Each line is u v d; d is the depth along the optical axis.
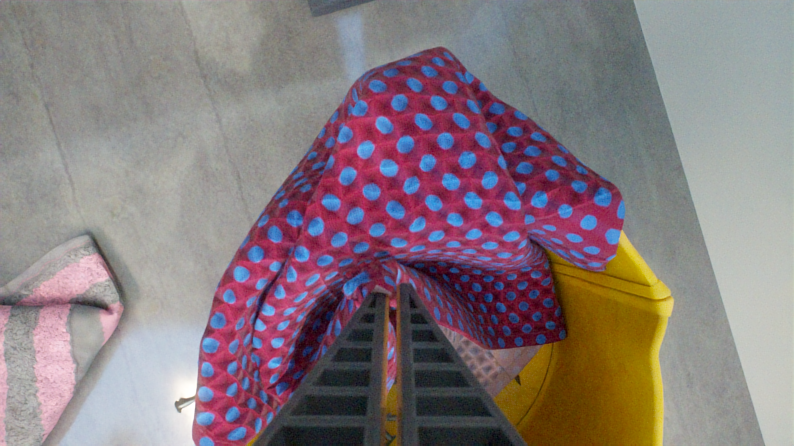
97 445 0.338
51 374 0.309
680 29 0.318
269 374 0.223
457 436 0.103
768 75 0.264
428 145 0.187
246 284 0.197
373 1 0.346
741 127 0.293
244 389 0.212
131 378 0.339
